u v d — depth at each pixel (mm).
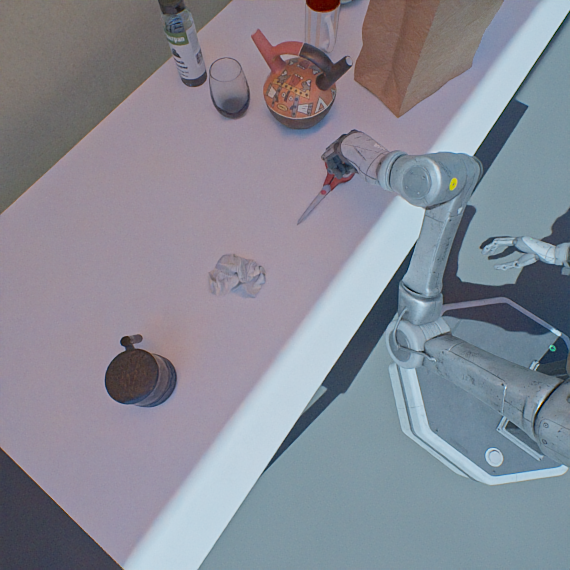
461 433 1090
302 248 774
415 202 573
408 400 1186
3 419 673
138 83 1044
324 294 740
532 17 985
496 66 930
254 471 637
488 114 881
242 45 969
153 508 622
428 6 654
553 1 1003
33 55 790
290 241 780
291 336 714
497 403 571
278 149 858
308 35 931
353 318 723
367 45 823
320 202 810
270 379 688
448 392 1128
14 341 720
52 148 944
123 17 903
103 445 655
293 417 665
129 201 819
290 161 847
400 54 773
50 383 692
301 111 789
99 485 634
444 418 1104
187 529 611
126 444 655
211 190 825
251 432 658
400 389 1254
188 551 600
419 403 1121
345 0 966
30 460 649
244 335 716
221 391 682
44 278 762
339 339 710
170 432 660
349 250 771
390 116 884
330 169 731
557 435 468
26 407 679
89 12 833
